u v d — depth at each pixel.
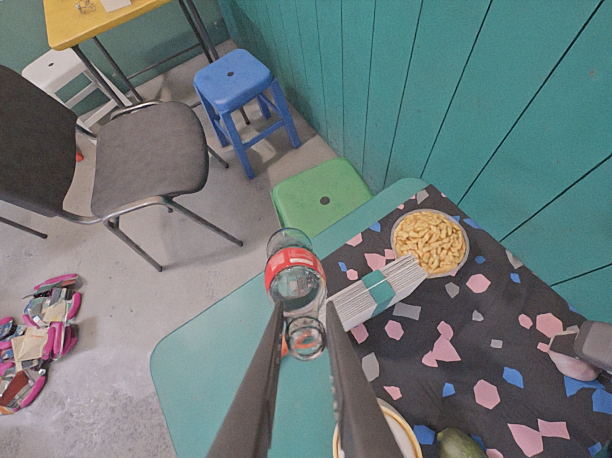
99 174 1.050
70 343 1.242
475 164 0.692
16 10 1.478
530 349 0.390
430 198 0.512
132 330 1.247
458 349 0.404
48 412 1.151
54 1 1.165
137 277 1.359
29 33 1.565
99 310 1.314
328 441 0.382
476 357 0.396
